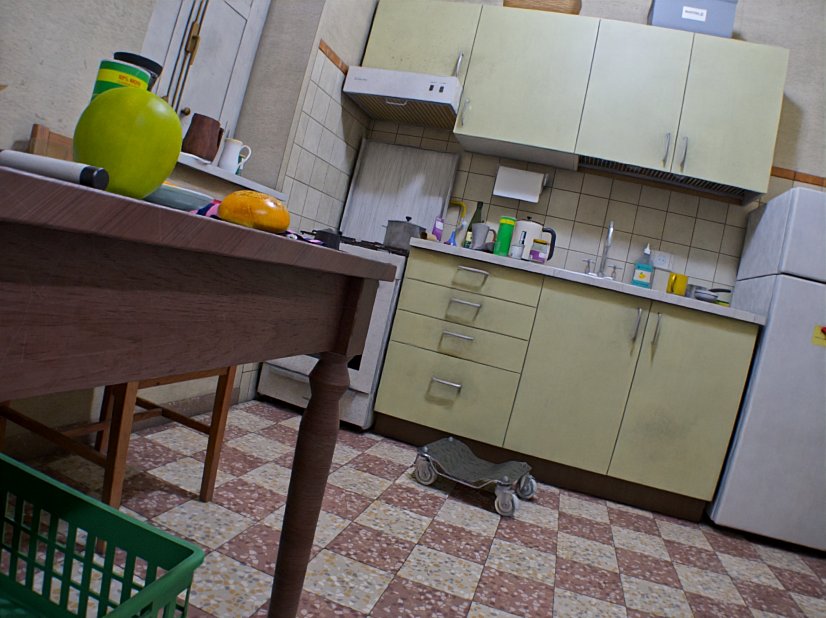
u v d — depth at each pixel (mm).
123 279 362
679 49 2320
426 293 2344
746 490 1949
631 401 2116
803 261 1918
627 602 1357
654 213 2645
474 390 2281
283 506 1521
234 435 1990
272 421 2272
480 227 2635
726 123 2263
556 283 2206
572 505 2047
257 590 1091
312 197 2628
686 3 2341
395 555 1391
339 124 2703
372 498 1734
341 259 620
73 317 326
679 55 2320
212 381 2166
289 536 782
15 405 1287
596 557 1612
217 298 476
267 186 2306
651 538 1842
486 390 2268
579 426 2166
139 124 410
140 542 784
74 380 336
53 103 1206
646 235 2653
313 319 678
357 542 1416
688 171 2306
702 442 2038
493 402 2259
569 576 1456
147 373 406
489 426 2261
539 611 1246
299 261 526
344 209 3011
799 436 1904
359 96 2639
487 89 2549
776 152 2491
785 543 2004
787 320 1929
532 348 2224
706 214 2577
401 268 2351
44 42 1137
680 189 2611
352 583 1210
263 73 2332
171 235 345
